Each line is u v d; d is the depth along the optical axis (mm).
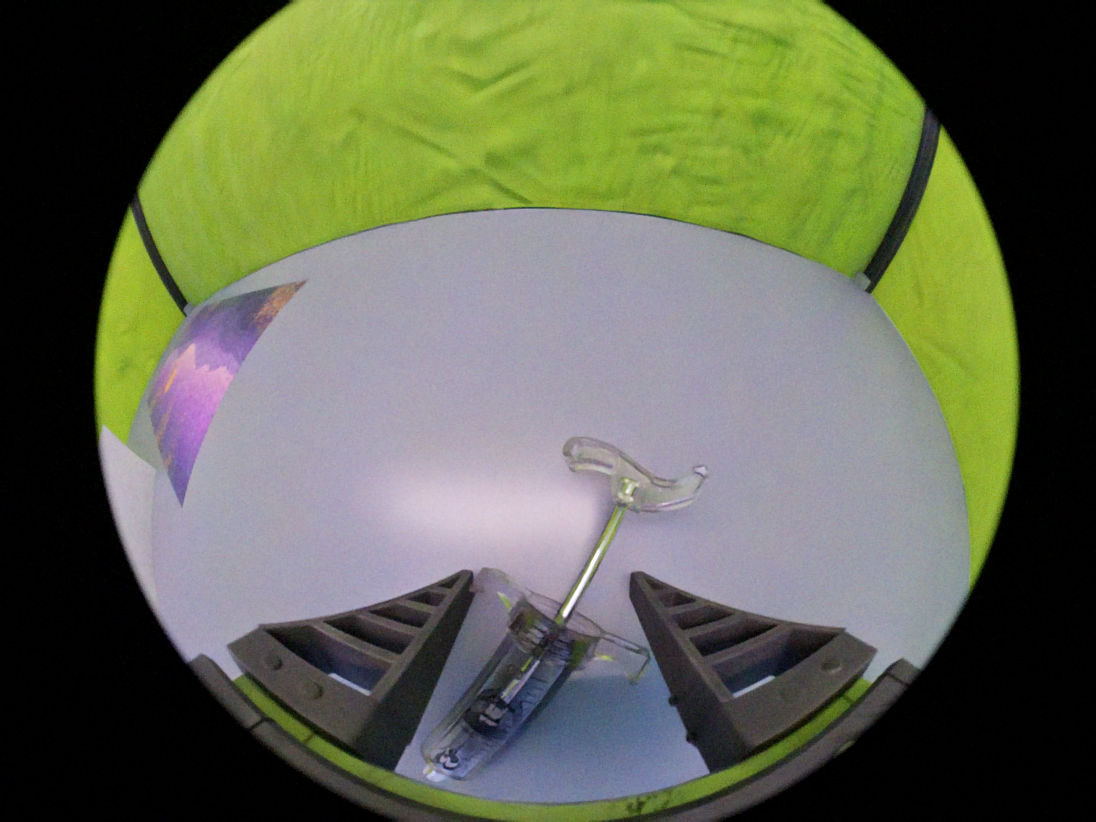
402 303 175
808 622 58
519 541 93
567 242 227
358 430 117
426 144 206
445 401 129
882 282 244
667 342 156
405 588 78
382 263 214
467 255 213
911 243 143
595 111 187
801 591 69
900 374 157
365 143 185
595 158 233
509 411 127
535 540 94
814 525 88
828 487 98
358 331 159
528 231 241
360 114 151
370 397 128
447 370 140
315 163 178
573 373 140
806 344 165
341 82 105
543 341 153
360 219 267
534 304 172
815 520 89
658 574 85
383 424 120
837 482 99
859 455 107
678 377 141
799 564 78
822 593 65
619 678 60
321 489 96
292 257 267
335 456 107
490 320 163
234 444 99
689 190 253
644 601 63
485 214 274
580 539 94
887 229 185
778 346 161
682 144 208
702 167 225
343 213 252
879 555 64
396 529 92
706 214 275
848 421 123
